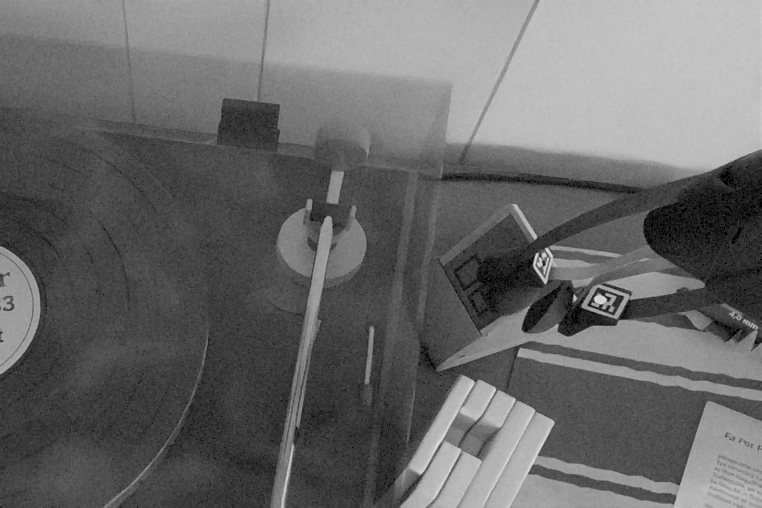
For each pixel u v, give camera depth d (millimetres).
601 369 544
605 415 532
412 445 500
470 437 468
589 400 537
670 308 427
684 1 484
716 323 544
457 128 622
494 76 569
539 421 442
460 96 593
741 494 503
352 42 575
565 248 580
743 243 319
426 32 551
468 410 447
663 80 537
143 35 621
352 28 564
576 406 537
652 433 524
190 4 582
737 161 333
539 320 483
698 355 539
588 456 524
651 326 550
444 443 441
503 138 619
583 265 573
